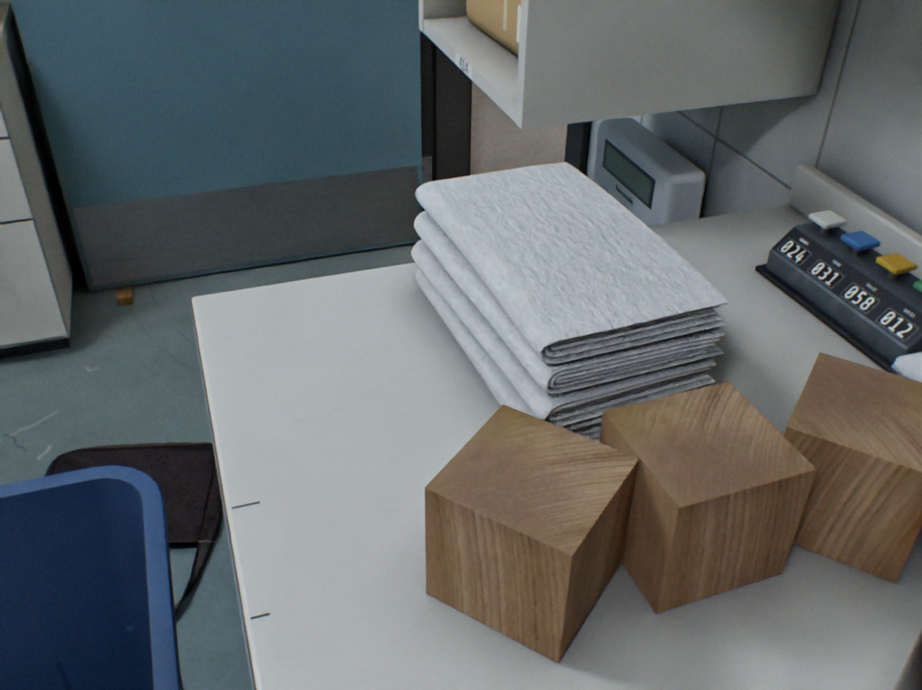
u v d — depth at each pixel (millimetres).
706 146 1236
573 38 872
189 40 2249
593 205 777
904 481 546
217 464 678
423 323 833
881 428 570
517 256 699
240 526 622
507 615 539
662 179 1170
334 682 523
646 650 544
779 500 542
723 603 573
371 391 748
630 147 1242
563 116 917
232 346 799
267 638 547
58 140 2281
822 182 985
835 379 612
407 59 2458
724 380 767
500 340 717
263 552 603
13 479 1928
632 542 577
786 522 559
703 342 678
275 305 855
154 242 2516
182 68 2281
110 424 2080
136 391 2182
